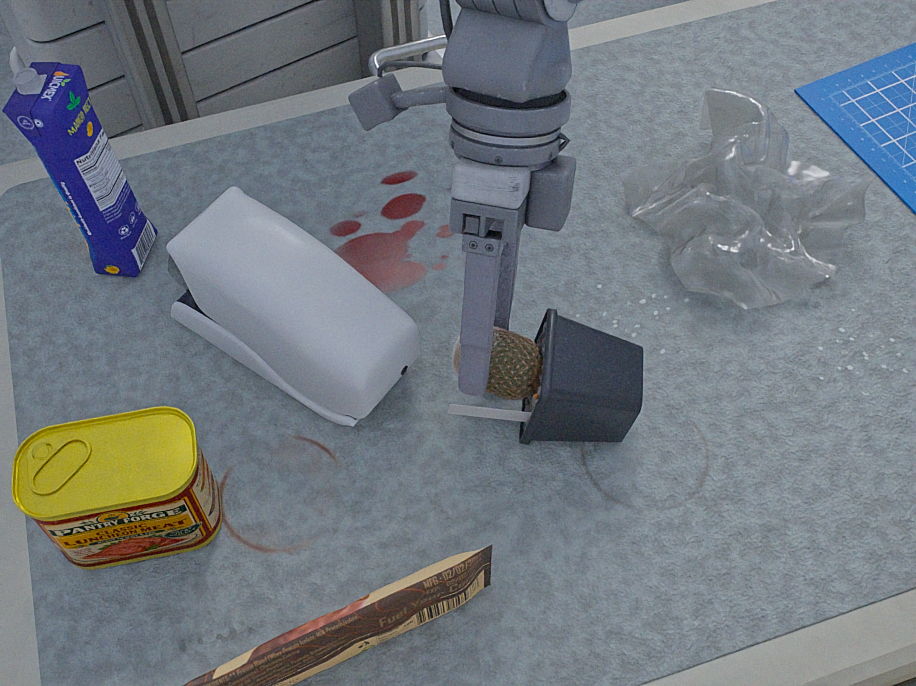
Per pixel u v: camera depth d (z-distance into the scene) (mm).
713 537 626
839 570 612
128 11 1040
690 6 911
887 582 607
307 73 1377
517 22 527
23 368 707
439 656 588
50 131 629
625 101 843
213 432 675
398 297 735
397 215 778
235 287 625
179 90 1145
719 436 665
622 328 715
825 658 584
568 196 582
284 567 621
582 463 656
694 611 600
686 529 629
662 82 855
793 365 694
